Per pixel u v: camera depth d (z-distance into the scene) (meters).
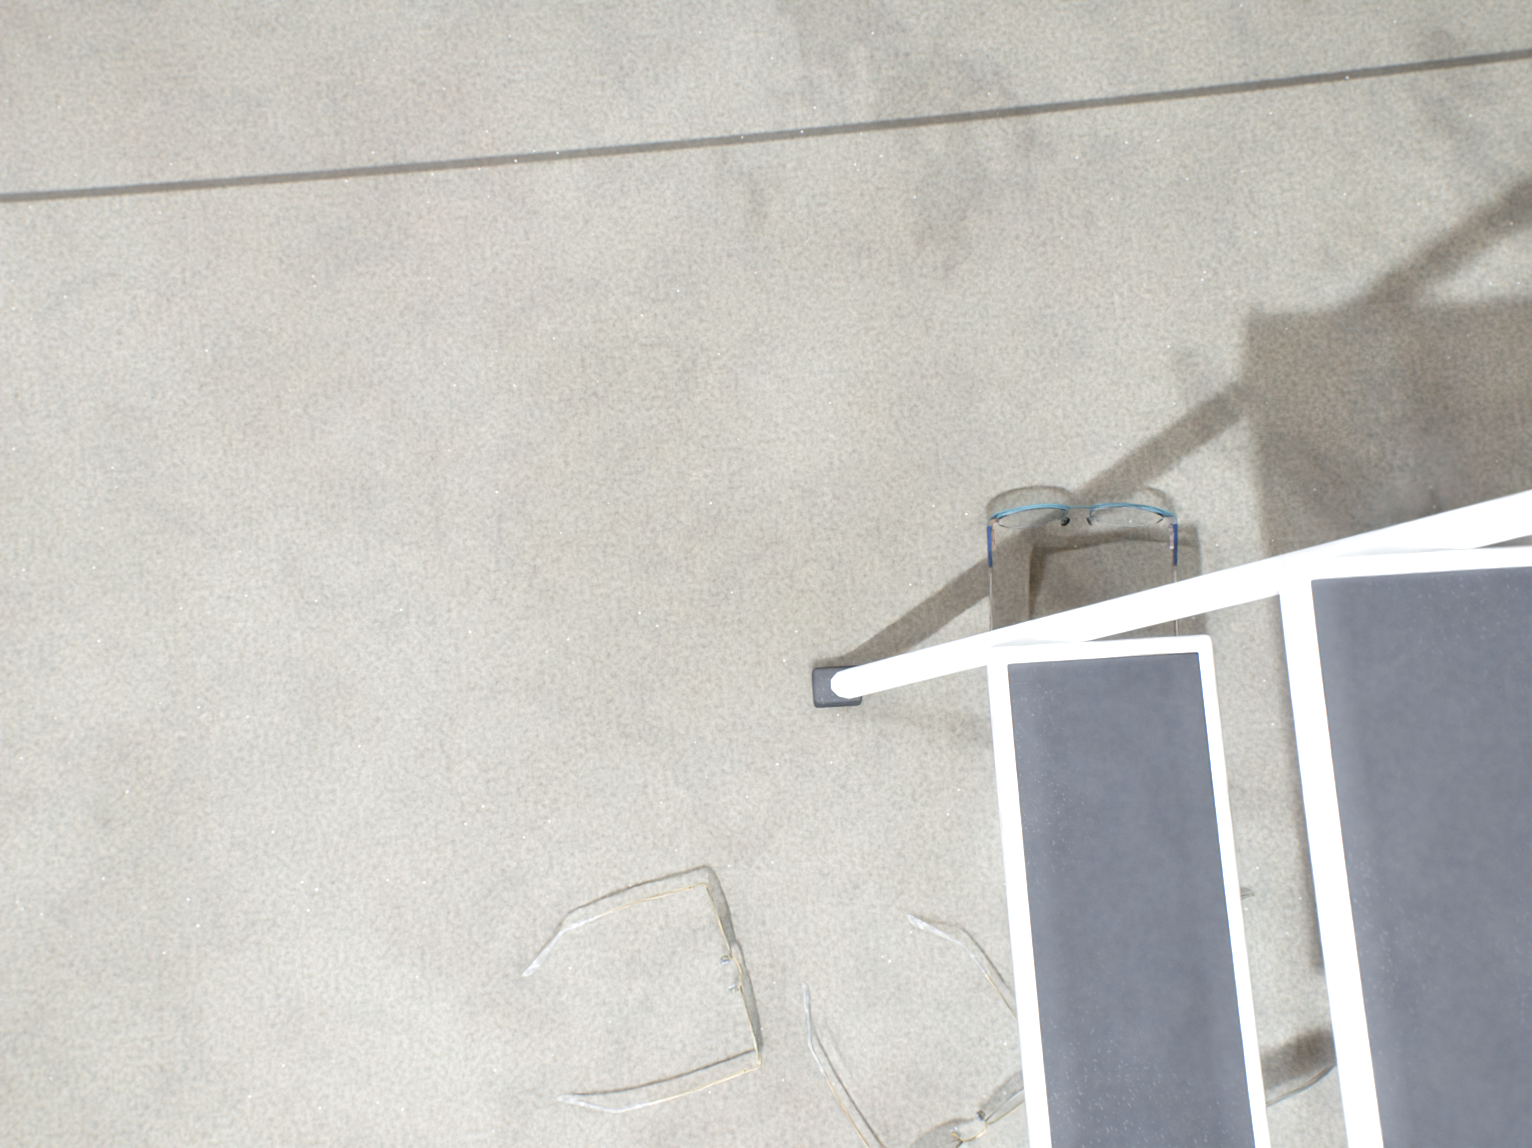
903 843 1.474
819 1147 1.435
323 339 1.546
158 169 1.571
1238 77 1.582
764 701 1.493
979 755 1.485
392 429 1.533
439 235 1.561
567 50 1.589
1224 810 1.251
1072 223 1.561
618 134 1.576
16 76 1.585
